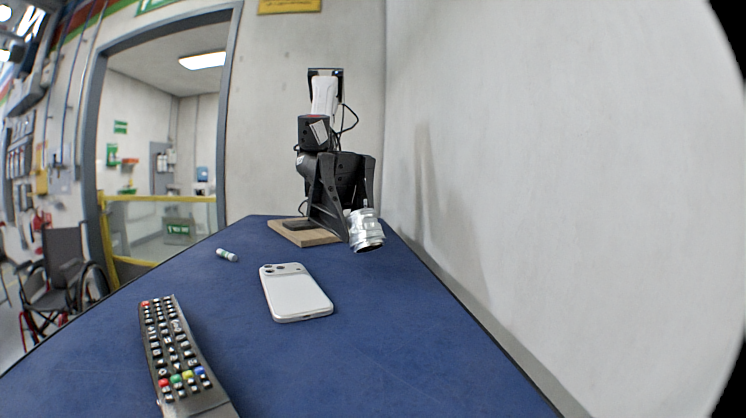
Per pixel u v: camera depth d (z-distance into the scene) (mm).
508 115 275
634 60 78
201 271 335
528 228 244
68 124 973
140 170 3022
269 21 1037
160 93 3214
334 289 322
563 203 190
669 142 65
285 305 256
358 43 1094
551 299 194
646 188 92
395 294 313
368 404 140
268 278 321
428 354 194
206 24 1096
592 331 131
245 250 452
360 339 218
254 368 166
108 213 1217
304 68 1101
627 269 108
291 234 533
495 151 313
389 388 155
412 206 715
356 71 1121
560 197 194
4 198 776
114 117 2249
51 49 755
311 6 1027
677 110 51
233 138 1134
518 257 259
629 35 73
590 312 139
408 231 747
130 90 2451
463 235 408
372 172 366
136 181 2944
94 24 839
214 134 4028
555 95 186
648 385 51
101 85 1060
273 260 413
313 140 391
